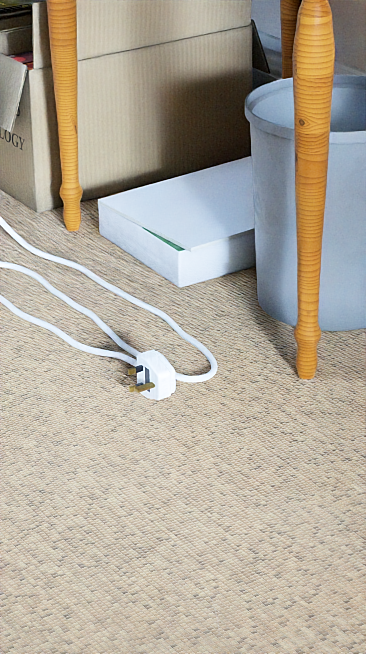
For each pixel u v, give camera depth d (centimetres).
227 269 204.6
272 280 190.4
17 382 179.6
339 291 186.8
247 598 142.3
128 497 157.7
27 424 171.0
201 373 180.8
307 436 167.8
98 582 144.9
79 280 204.1
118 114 226.0
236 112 238.0
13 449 166.4
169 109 230.7
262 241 189.9
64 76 208.1
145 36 223.2
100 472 162.0
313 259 172.1
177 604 141.7
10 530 152.7
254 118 182.2
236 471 161.7
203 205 211.1
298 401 174.6
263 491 158.3
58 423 171.1
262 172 185.1
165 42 226.2
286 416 171.7
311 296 174.2
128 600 142.3
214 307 196.3
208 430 169.3
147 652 135.7
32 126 218.7
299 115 164.7
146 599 142.4
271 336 188.9
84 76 220.4
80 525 153.3
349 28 227.0
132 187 232.3
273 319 193.0
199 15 226.9
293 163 180.5
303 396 175.6
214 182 218.6
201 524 153.1
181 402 174.8
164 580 145.0
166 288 201.5
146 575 145.7
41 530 152.6
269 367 181.9
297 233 171.6
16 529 152.9
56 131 221.2
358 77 194.7
